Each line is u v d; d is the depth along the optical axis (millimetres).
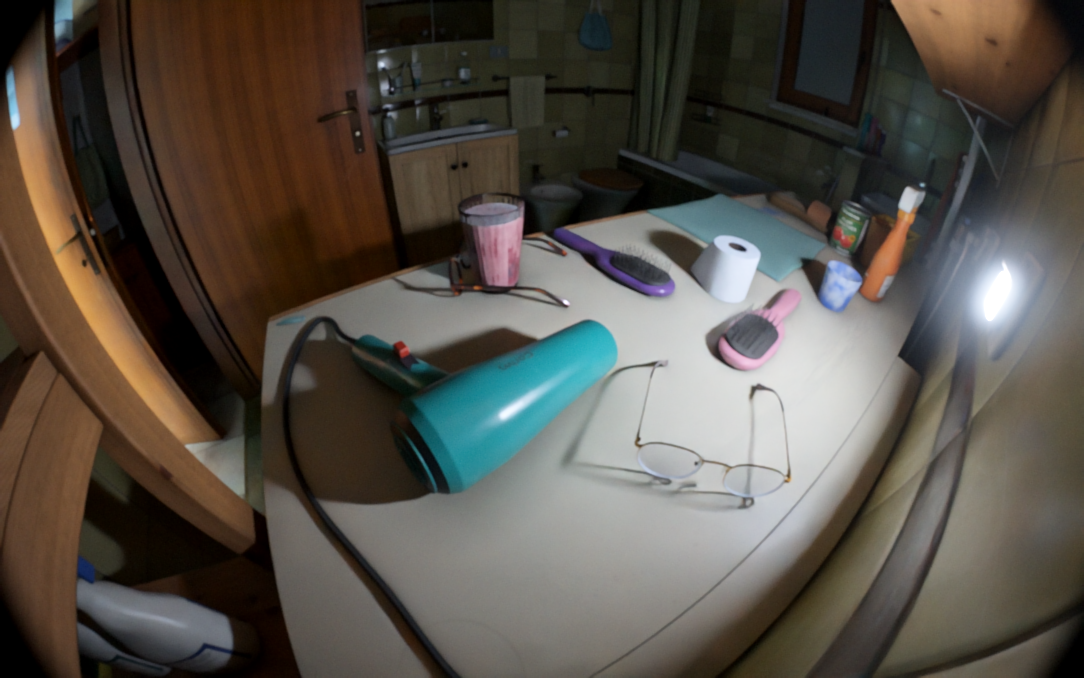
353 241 1303
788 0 1459
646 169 2490
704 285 503
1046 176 91
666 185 2390
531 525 258
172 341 1355
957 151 1001
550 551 243
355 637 179
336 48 833
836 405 338
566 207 2146
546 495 278
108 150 797
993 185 394
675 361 393
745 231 667
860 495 253
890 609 83
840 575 167
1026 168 156
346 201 1195
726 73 2154
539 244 592
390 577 219
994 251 234
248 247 1071
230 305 1140
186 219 861
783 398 349
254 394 1417
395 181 1596
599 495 278
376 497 268
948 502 103
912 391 345
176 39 476
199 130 726
